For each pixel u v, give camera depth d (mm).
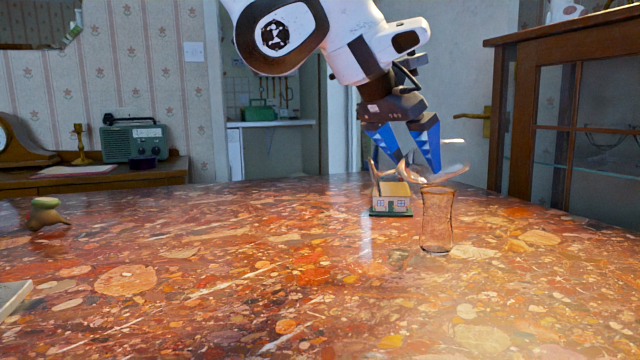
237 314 462
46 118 1644
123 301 501
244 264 609
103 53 1665
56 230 808
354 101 3495
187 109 1800
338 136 3554
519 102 1012
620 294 486
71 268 610
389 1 1891
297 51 450
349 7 454
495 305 468
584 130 851
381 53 472
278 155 4412
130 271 593
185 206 978
